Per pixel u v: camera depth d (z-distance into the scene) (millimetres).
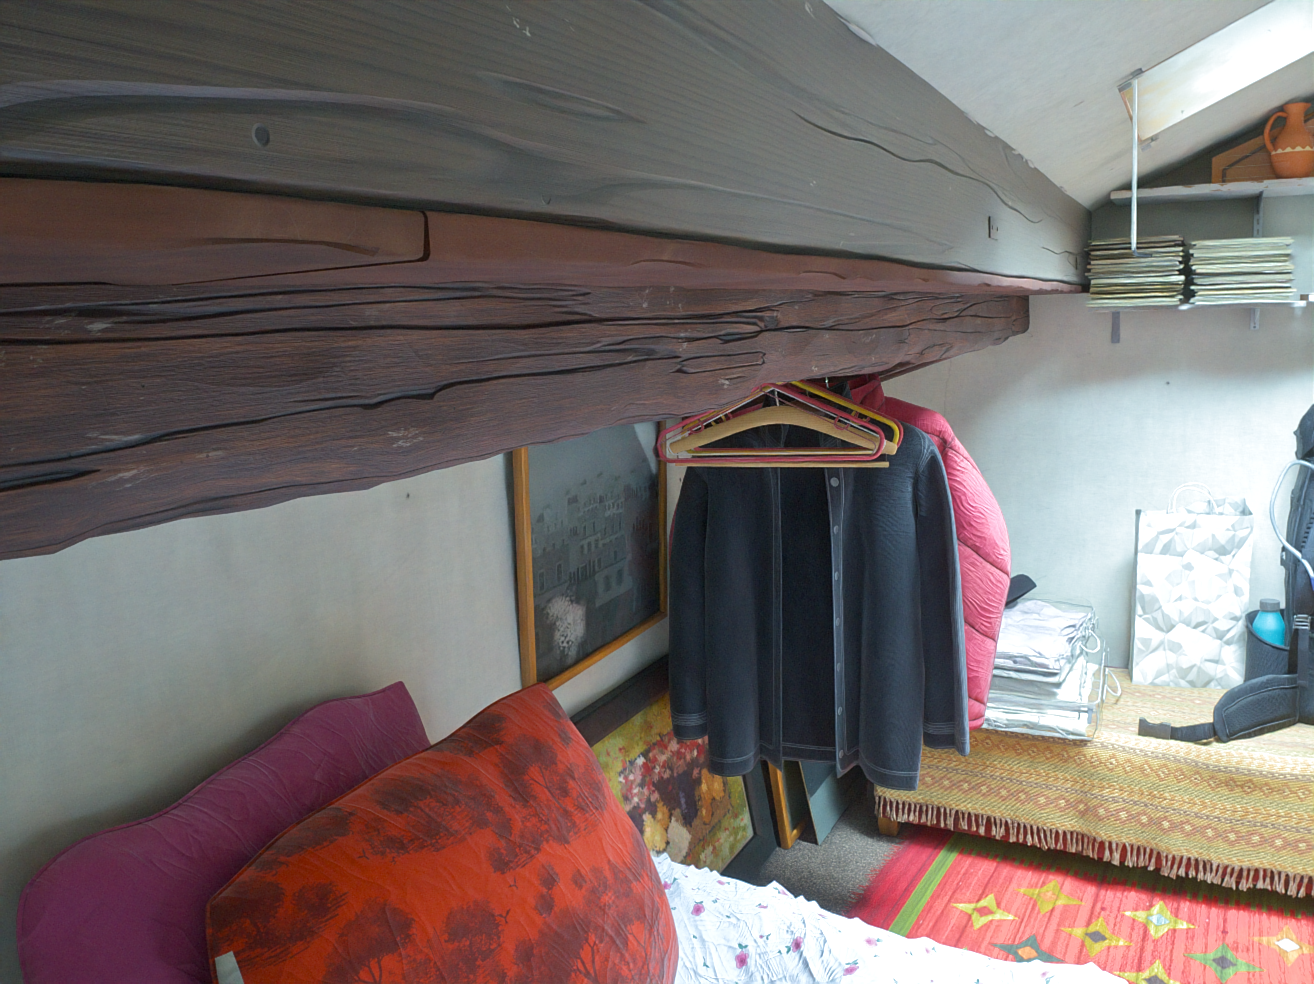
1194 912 2225
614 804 1424
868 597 1970
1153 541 2551
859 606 2011
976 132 1319
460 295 640
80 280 421
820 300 1271
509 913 1138
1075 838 2401
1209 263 2351
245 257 375
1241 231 2544
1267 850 2167
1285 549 2425
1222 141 2454
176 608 1195
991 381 2905
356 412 567
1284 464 2582
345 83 352
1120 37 1217
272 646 1326
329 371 549
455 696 1666
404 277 519
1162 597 2567
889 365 1557
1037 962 1460
